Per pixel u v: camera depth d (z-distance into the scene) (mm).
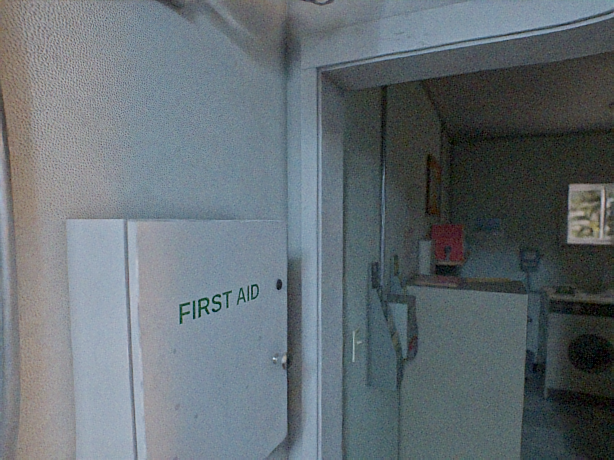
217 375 552
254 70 836
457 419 1970
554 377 3412
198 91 679
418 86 2371
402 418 2093
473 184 4263
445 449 2004
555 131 3803
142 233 427
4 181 394
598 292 3526
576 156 3840
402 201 2054
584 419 3104
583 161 3817
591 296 3402
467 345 1929
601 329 3214
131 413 440
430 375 2015
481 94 2709
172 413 473
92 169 501
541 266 4031
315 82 920
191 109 665
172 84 623
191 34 658
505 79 2411
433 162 2950
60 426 470
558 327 3379
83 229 455
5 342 402
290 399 1017
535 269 3977
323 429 995
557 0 707
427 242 2543
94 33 497
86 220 452
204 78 692
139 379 431
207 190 706
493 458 1905
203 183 696
